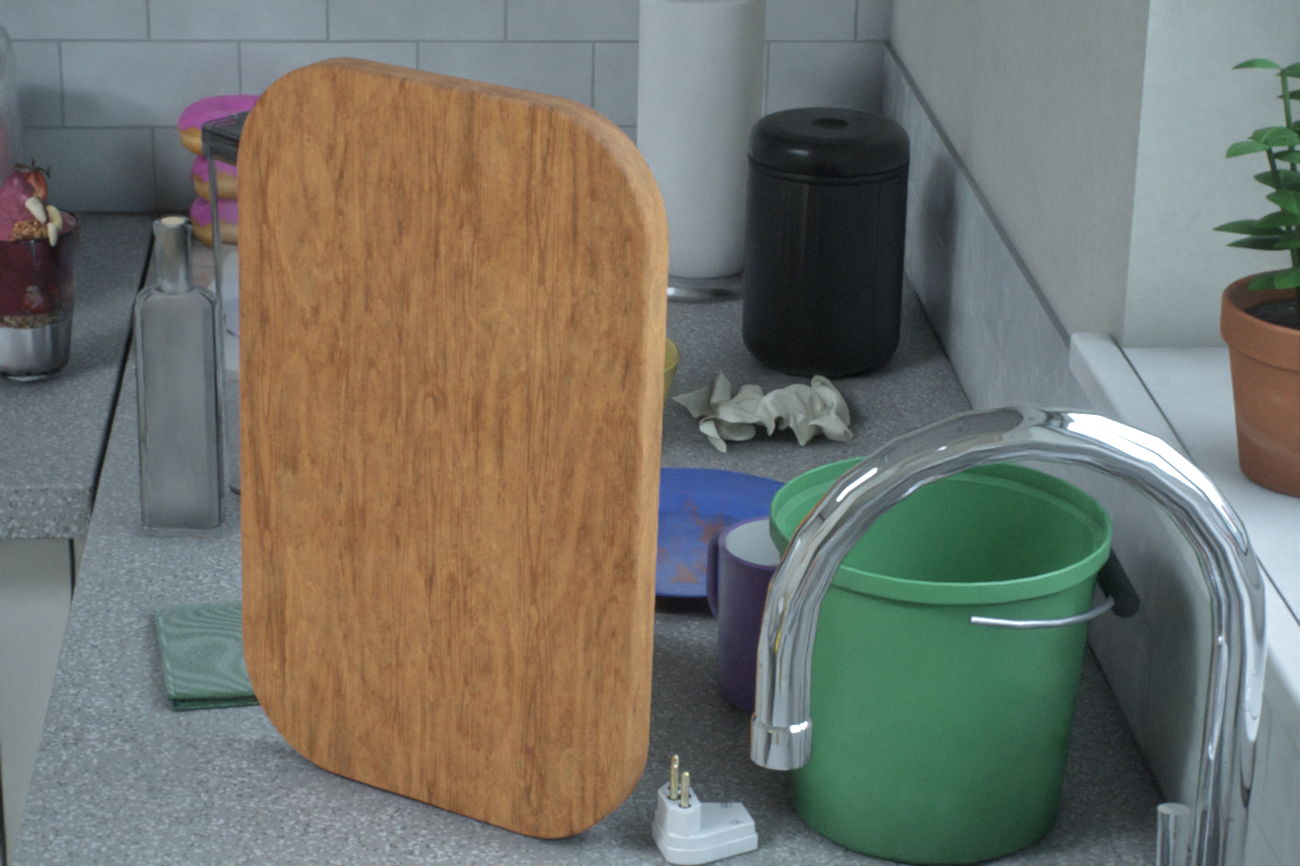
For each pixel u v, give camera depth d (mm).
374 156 1567
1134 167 1787
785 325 2298
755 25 2441
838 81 2676
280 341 1635
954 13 2358
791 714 1274
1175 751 1681
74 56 2616
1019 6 2112
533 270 1537
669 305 2470
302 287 1617
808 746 1284
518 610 1606
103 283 2492
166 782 1700
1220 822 1308
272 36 2623
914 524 1722
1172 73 1763
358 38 2629
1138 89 1776
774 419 2215
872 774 1612
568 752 1617
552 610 1594
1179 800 1673
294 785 1700
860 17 2656
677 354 2175
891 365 2349
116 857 1621
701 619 1913
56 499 2098
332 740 1700
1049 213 2021
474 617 1623
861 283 2283
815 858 1635
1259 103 1773
